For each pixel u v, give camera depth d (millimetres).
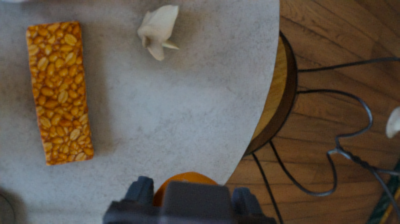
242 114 304
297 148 1471
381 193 2217
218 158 313
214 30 258
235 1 256
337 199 1866
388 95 1707
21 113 214
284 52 646
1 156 217
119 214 141
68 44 199
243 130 313
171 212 112
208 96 280
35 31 186
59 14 201
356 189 1947
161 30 220
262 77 298
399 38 1565
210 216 113
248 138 320
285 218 1667
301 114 1393
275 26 282
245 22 267
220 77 278
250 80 293
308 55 1280
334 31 1298
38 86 200
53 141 220
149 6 227
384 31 1472
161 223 111
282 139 1399
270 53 291
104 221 136
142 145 271
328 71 1372
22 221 245
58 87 207
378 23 1425
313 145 1520
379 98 1665
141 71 245
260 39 281
